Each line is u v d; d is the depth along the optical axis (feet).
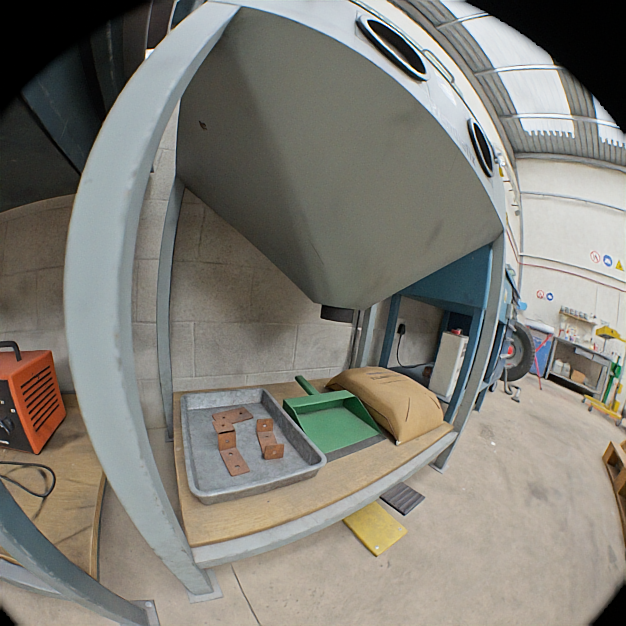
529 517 1.130
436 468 2.169
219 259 2.121
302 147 0.637
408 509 1.124
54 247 1.060
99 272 0.275
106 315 0.308
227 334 2.440
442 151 0.706
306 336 3.000
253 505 1.021
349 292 1.492
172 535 0.525
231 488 0.958
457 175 0.848
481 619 0.403
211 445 1.425
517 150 6.266
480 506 1.507
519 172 7.469
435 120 0.539
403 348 4.306
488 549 0.992
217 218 1.946
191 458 1.171
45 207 0.793
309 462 1.401
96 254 0.260
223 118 0.566
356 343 3.533
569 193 4.390
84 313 0.279
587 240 4.596
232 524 0.875
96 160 0.174
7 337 0.891
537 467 1.861
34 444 0.614
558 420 3.293
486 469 2.062
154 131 0.222
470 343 2.277
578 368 6.947
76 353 0.287
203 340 2.314
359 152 0.699
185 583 0.638
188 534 0.748
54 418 0.904
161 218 1.643
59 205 0.907
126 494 0.411
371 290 1.550
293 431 1.607
